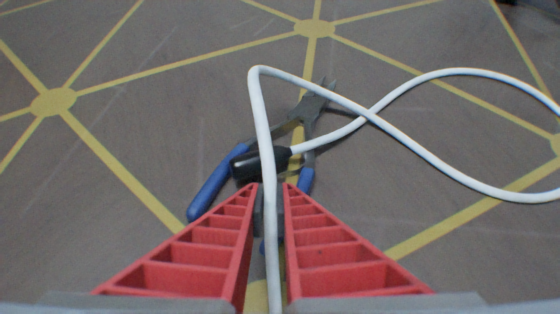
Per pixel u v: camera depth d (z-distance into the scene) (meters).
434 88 0.230
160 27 0.288
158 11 0.307
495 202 0.170
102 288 0.052
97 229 0.163
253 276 0.148
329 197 0.174
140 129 0.207
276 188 0.120
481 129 0.204
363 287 0.062
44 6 0.327
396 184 0.179
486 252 0.153
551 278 0.143
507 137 0.200
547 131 0.203
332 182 0.180
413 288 0.053
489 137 0.200
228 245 0.079
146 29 0.286
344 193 0.176
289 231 0.078
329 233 0.080
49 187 0.180
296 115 0.201
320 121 0.210
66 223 0.165
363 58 0.253
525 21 0.295
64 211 0.170
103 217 0.168
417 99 0.222
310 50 0.260
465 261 0.150
